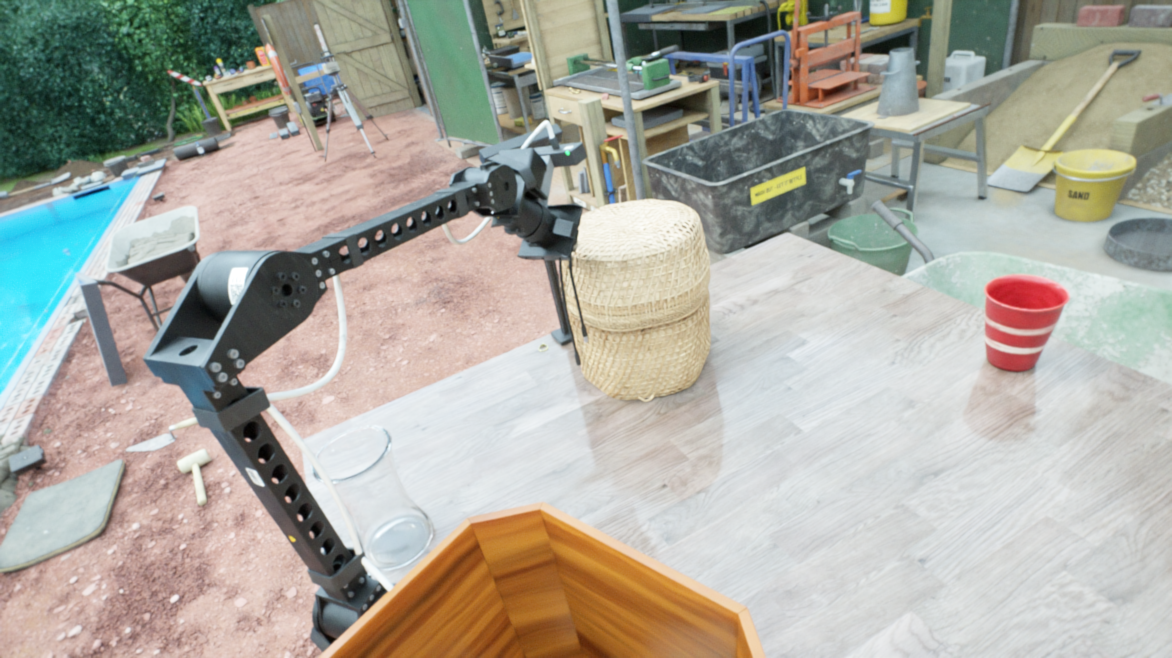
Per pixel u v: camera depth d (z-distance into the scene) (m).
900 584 0.784
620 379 1.174
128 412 3.252
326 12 8.474
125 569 2.270
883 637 0.733
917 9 4.685
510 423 1.215
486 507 1.039
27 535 2.484
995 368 1.074
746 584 0.827
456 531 0.538
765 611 0.790
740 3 5.583
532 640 0.619
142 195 7.760
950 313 1.230
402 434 1.254
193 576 2.174
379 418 1.316
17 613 2.183
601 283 1.077
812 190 2.802
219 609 2.024
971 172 3.665
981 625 0.721
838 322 1.279
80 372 3.793
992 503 0.854
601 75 3.957
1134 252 2.559
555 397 1.256
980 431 0.964
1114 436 0.905
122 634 2.016
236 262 0.536
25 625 2.125
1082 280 1.647
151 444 2.939
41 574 2.332
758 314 1.362
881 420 1.026
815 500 0.919
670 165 3.068
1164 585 0.715
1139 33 3.412
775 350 1.242
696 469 1.018
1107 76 3.374
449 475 1.124
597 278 1.077
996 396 1.019
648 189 3.469
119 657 1.941
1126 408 0.943
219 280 0.535
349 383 3.057
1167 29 3.297
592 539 0.506
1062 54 3.792
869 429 1.015
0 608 2.223
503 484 1.077
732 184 2.575
